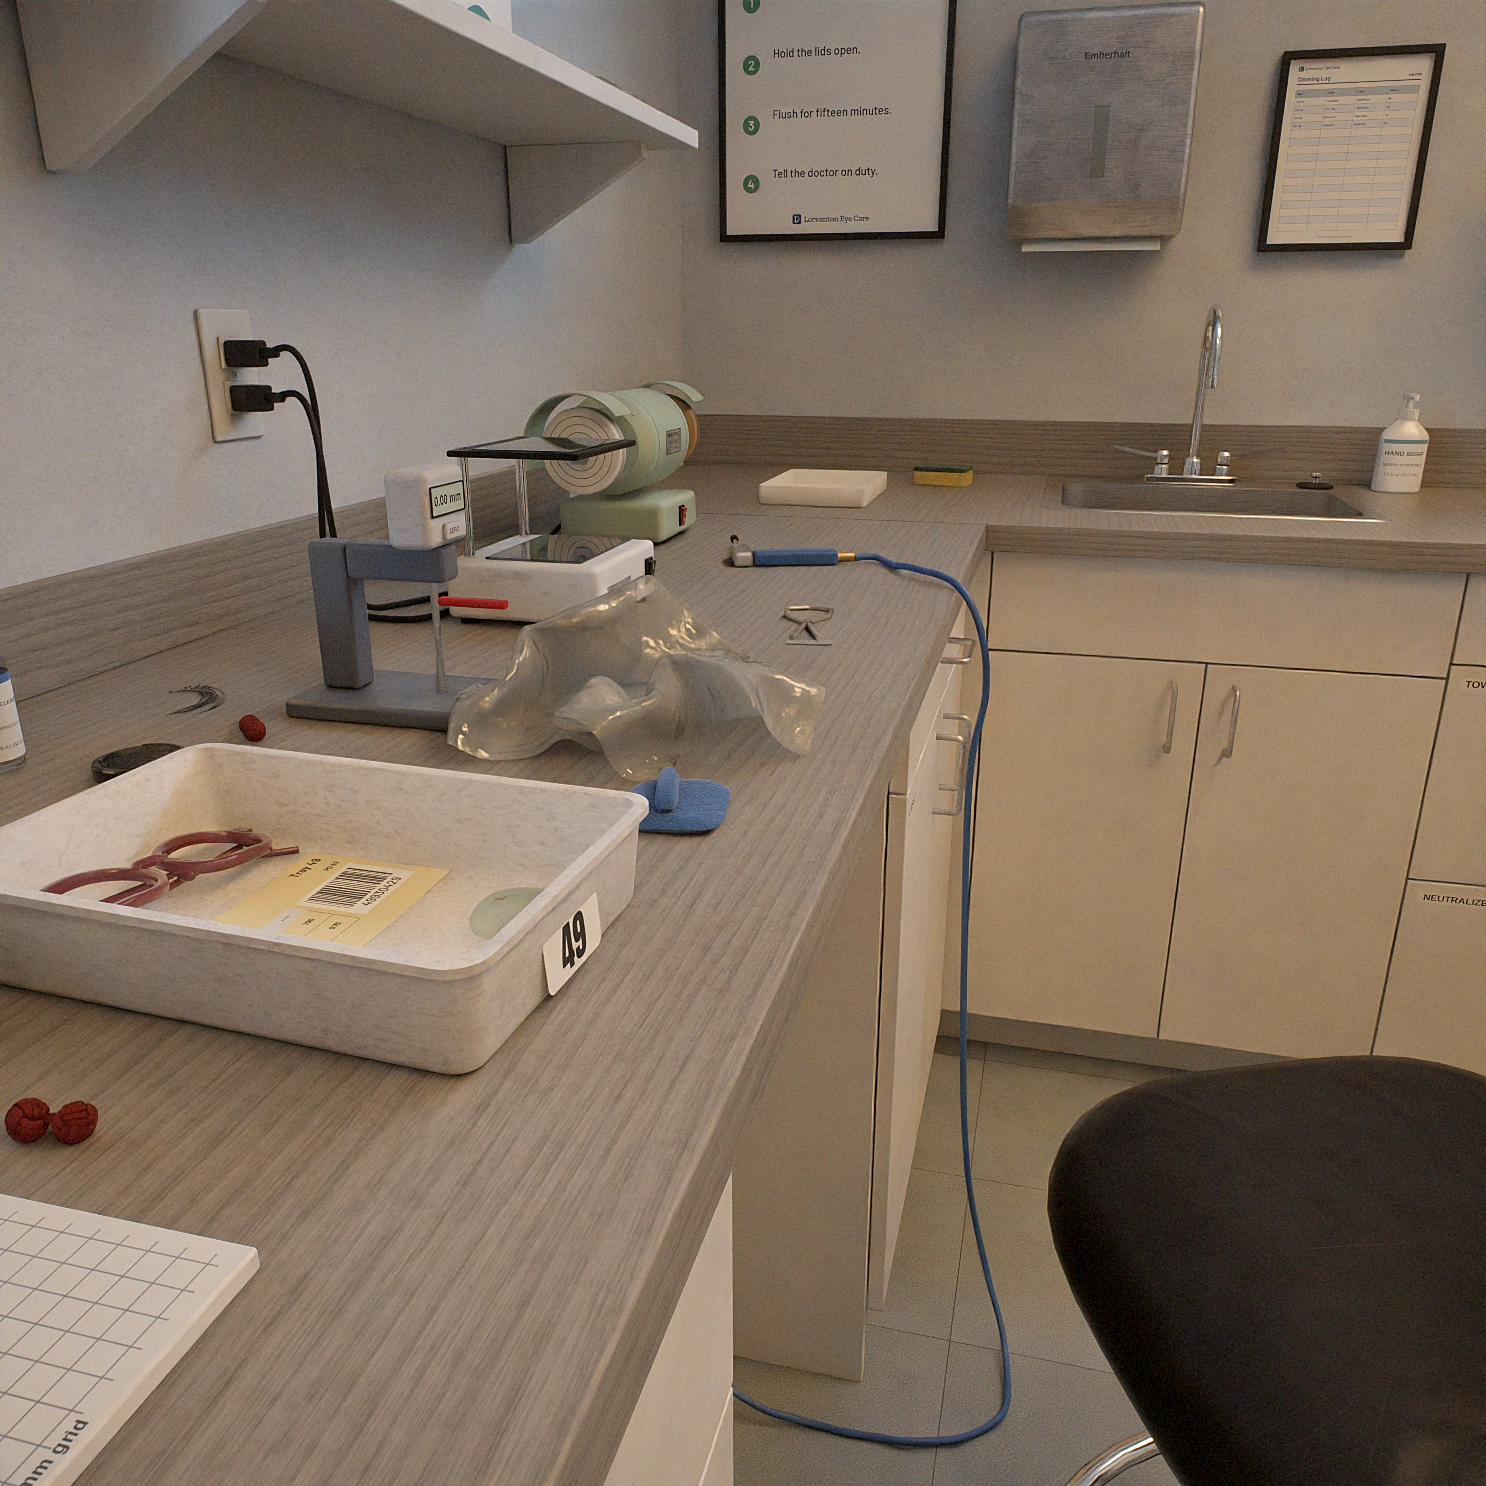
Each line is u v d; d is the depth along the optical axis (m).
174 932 0.438
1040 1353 1.431
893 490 2.027
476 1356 0.317
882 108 2.112
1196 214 2.056
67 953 0.469
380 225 1.301
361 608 0.846
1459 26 1.882
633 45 1.965
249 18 0.815
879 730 0.812
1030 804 1.815
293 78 1.139
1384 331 2.042
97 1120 0.404
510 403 1.640
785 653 1.005
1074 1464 1.291
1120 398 2.181
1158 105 1.904
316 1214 0.367
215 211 1.052
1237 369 2.117
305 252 1.179
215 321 1.056
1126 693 1.724
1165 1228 0.733
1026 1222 1.641
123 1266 0.336
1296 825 1.724
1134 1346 0.679
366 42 0.996
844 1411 1.353
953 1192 1.698
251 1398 0.304
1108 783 1.774
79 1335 0.313
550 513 1.752
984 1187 1.707
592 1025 0.467
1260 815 1.733
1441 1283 0.683
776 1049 0.504
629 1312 0.332
